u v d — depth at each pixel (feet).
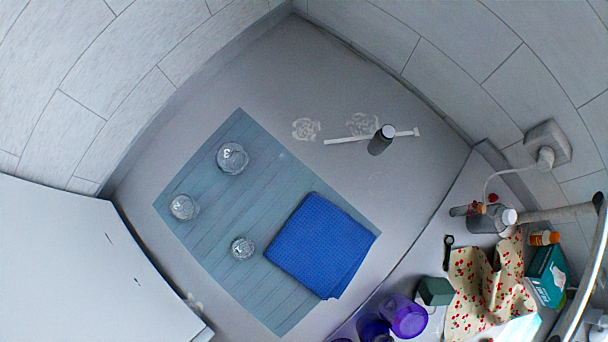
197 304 1.413
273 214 1.551
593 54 0.386
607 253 0.656
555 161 0.903
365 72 1.792
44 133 0.785
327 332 1.365
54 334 0.349
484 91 1.226
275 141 1.662
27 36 0.400
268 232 1.521
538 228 1.448
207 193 1.588
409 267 1.454
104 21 0.771
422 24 1.225
